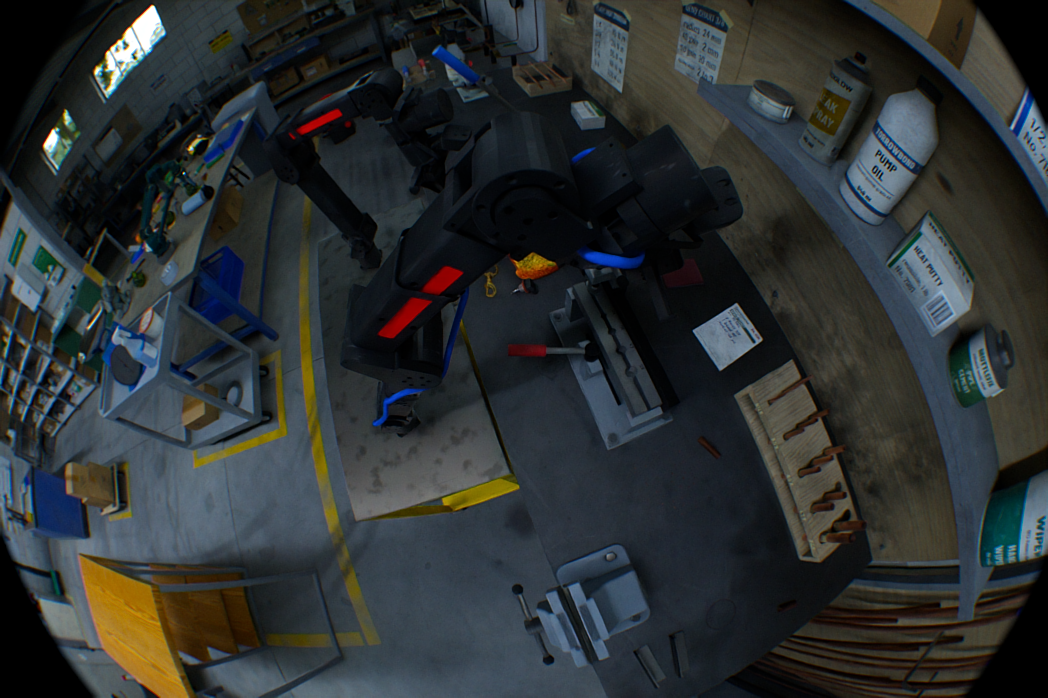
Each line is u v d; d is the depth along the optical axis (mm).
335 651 1105
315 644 1130
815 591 464
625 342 586
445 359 408
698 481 602
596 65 981
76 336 1474
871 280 300
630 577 484
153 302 1060
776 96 372
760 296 751
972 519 133
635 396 549
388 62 3436
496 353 734
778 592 483
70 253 1031
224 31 2141
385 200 2217
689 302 755
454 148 542
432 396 722
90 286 1350
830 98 281
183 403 1417
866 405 488
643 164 189
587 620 418
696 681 426
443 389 727
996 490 134
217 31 2066
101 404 828
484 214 189
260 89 1909
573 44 1035
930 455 320
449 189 206
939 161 197
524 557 1334
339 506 1444
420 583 1296
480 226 198
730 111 420
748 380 673
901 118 182
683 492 597
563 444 652
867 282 429
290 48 2633
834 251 486
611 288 604
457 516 1419
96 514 1251
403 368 345
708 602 501
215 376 1605
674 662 448
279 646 1097
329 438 1582
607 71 944
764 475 590
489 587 1284
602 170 201
